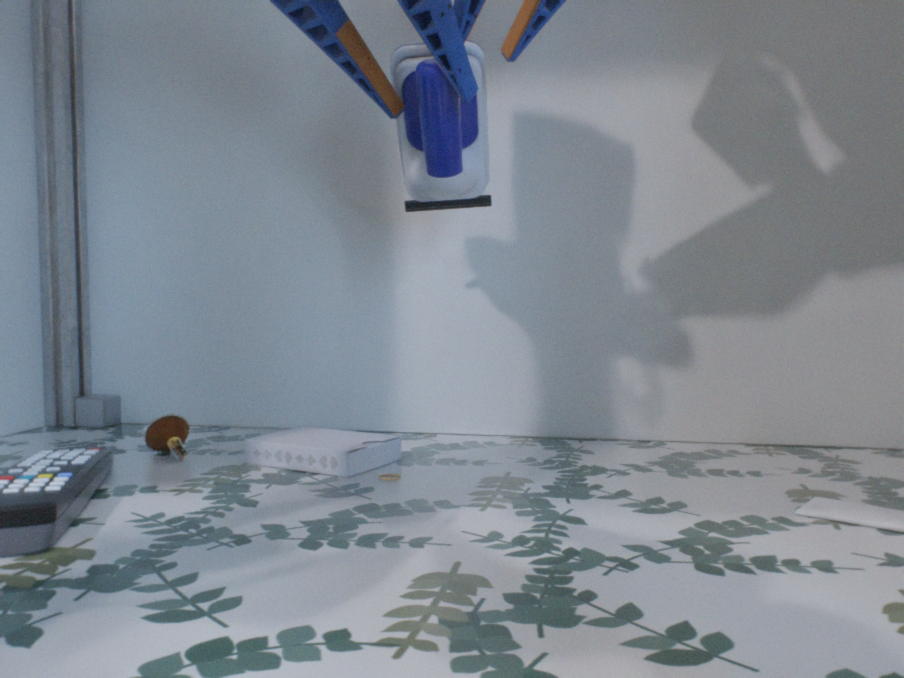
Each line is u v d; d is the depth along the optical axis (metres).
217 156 0.733
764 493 0.507
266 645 0.294
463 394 0.704
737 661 0.281
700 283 0.662
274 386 0.736
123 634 0.303
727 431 0.665
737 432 0.664
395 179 0.703
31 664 0.279
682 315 0.666
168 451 0.635
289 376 0.733
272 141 0.722
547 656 0.285
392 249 0.708
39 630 0.307
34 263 0.734
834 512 0.455
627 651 0.289
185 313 0.748
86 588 0.349
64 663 0.280
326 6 0.502
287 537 0.419
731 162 0.651
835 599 0.336
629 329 0.675
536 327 0.689
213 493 0.508
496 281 0.693
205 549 0.400
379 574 0.366
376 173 0.706
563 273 0.682
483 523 0.444
